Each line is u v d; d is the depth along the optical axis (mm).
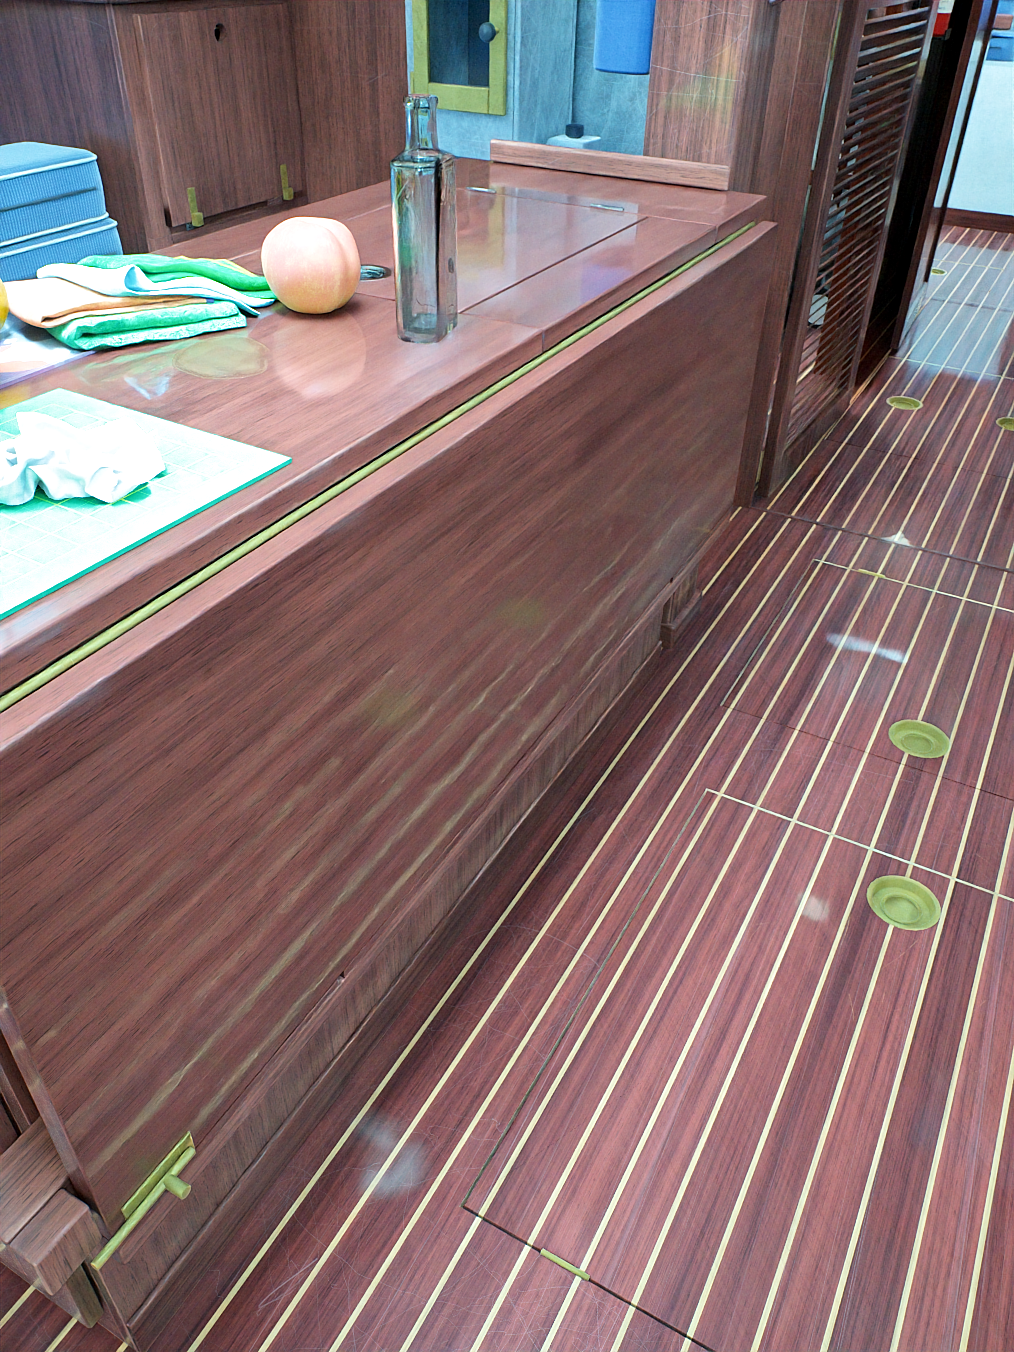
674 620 1780
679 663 1763
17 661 500
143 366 797
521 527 908
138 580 554
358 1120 1087
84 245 1922
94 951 575
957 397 2777
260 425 710
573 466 969
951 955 1274
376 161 2243
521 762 1089
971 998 1224
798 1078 1135
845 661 1776
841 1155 1065
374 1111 1095
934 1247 993
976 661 1783
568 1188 1033
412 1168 1046
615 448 1052
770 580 1990
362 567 699
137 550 569
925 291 3412
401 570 746
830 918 1318
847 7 1717
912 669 1761
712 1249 988
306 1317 934
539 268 1038
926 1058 1158
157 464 632
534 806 1390
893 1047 1168
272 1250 980
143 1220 706
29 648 504
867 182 2164
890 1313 945
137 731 552
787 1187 1037
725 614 1890
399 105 2151
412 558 755
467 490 798
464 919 1284
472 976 1237
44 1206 644
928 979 1244
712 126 1326
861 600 1937
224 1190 957
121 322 819
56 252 1874
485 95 1779
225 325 865
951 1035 1182
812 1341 925
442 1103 1104
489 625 911
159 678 554
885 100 2052
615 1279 964
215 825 640
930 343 3129
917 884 1366
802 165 1828
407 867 914
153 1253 879
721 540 2115
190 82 1964
